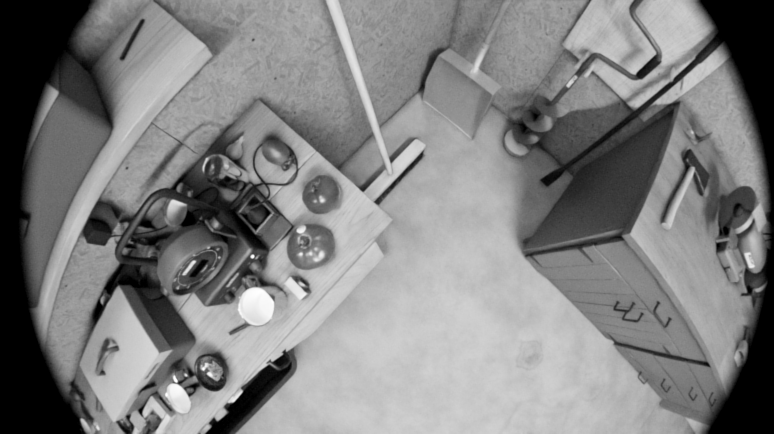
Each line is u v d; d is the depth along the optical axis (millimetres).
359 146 1620
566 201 1345
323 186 635
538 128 1313
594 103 1097
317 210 639
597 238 843
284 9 582
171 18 294
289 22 628
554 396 1405
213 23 464
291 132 729
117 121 266
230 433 1162
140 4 293
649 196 652
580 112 1205
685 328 673
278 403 1400
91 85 253
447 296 1504
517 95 1452
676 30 523
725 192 660
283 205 698
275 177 709
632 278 788
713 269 616
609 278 912
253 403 1290
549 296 1501
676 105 735
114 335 479
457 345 1462
